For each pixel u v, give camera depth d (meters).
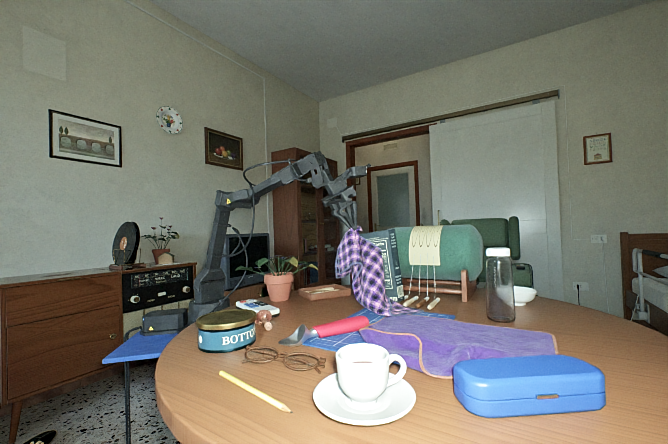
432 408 0.348
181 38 2.687
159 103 2.500
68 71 2.000
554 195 2.972
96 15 2.146
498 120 3.219
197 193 2.763
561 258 2.945
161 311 0.997
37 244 1.841
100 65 2.155
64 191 1.959
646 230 2.689
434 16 2.756
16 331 1.459
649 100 2.677
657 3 2.648
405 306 0.796
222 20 2.716
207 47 2.907
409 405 0.323
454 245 0.870
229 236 2.492
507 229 2.749
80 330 1.669
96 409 1.723
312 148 4.323
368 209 5.961
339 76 3.769
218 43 3.020
